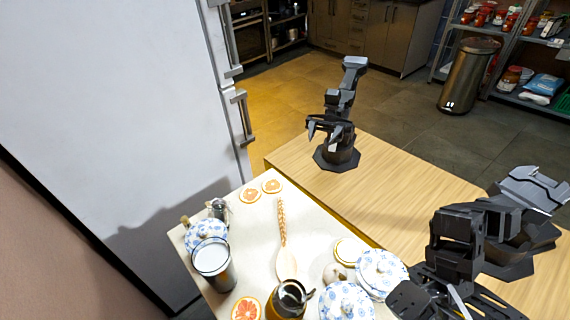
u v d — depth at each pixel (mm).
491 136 2437
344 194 1043
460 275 337
